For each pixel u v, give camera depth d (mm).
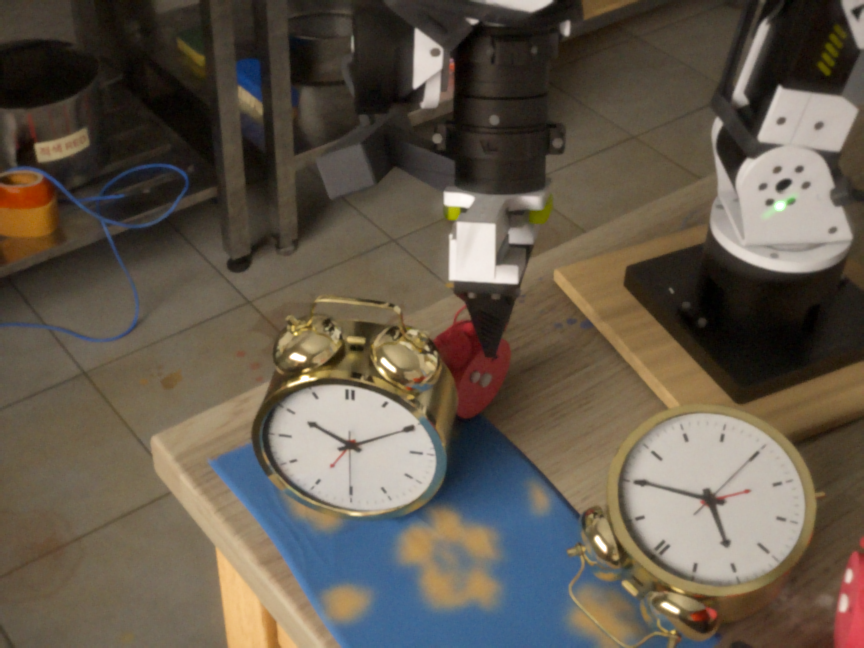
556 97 2720
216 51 1955
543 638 719
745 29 813
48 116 2009
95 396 1995
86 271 2227
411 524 779
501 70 738
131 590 1718
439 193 2439
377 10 727
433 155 778
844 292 919
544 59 741
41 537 1781
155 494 1847
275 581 744
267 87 2059
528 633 721
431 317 926
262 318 2147
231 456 816
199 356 2071
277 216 2216
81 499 1835
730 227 858
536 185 771
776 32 786
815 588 752
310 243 2308
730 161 820
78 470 1877
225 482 799
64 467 1881
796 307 857
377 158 753
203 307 2164
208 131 2576
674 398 852
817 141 793
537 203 761
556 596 741
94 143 2105
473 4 692
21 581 1723
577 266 956
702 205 1043
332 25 2500
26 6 2369
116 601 1704
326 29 2487
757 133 807
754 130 810
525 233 820
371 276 2242
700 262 940
